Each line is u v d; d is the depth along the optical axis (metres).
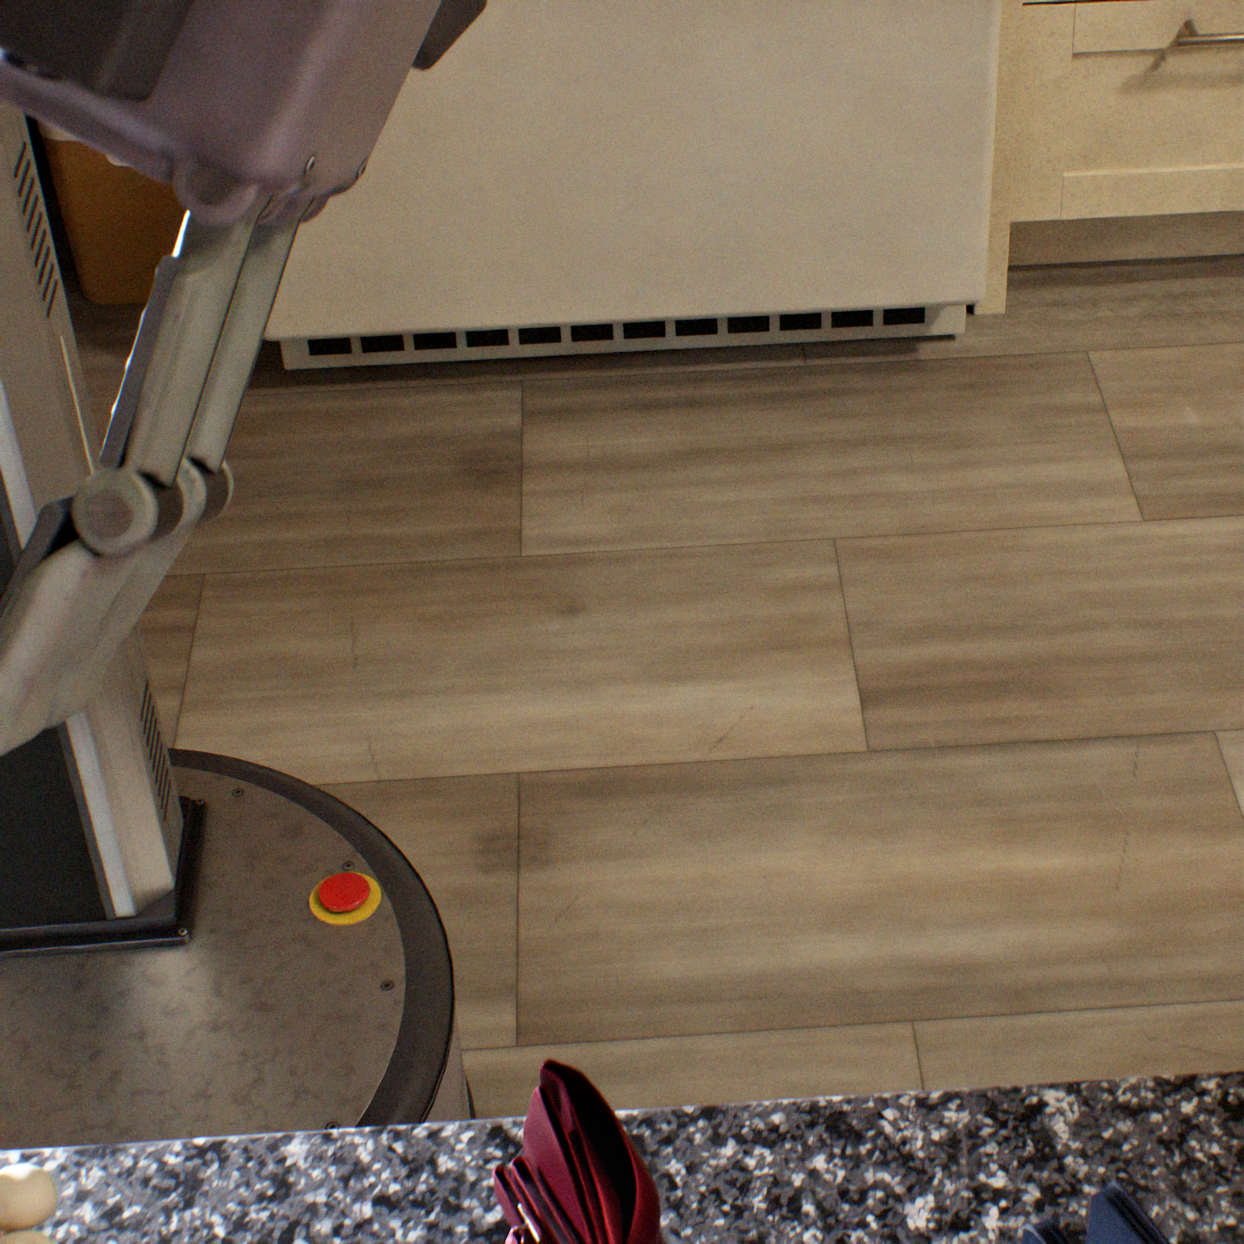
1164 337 2.585
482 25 2.239
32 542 0.410
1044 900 1.927
